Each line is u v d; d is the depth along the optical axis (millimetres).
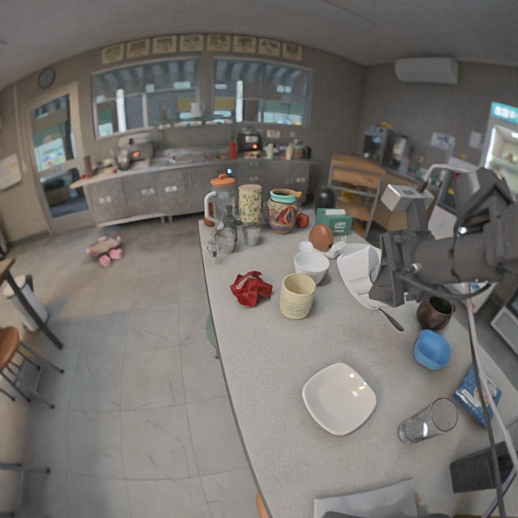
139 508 386
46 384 740
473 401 259
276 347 455
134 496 432
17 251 1928
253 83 2371
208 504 493
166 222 2708
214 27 1612
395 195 216
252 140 2428
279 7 1182
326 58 2323
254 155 2303
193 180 2409
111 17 785
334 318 531
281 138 2978
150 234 2412
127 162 1928
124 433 700
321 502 179
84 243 2185
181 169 2278
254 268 698
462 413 266
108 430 683
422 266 211
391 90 2290
